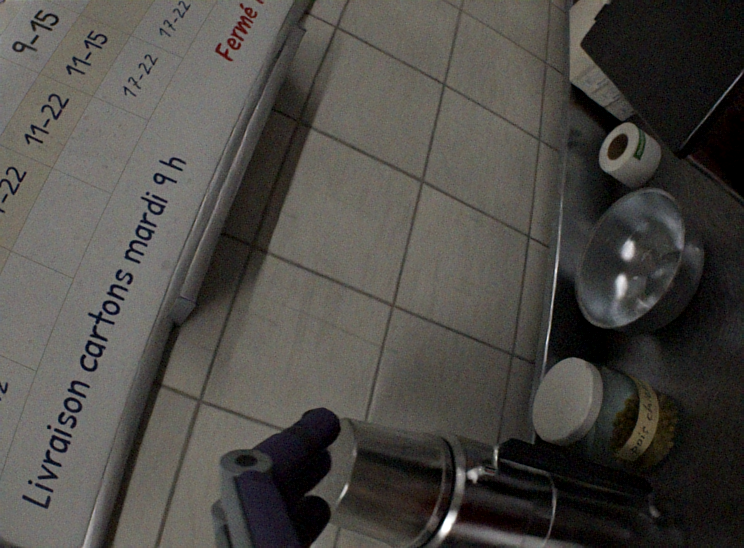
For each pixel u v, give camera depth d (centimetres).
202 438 50.2
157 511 46.5
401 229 65.8
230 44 62.7
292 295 58.0
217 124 59.1
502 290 69.5
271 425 53.3
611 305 68.1
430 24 78.2
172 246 53.5
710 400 53.0
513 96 81.0
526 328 69.5
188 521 47.3
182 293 46.2
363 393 58.1
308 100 65.7
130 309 50.1
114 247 51.0
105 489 44.1
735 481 46.5
